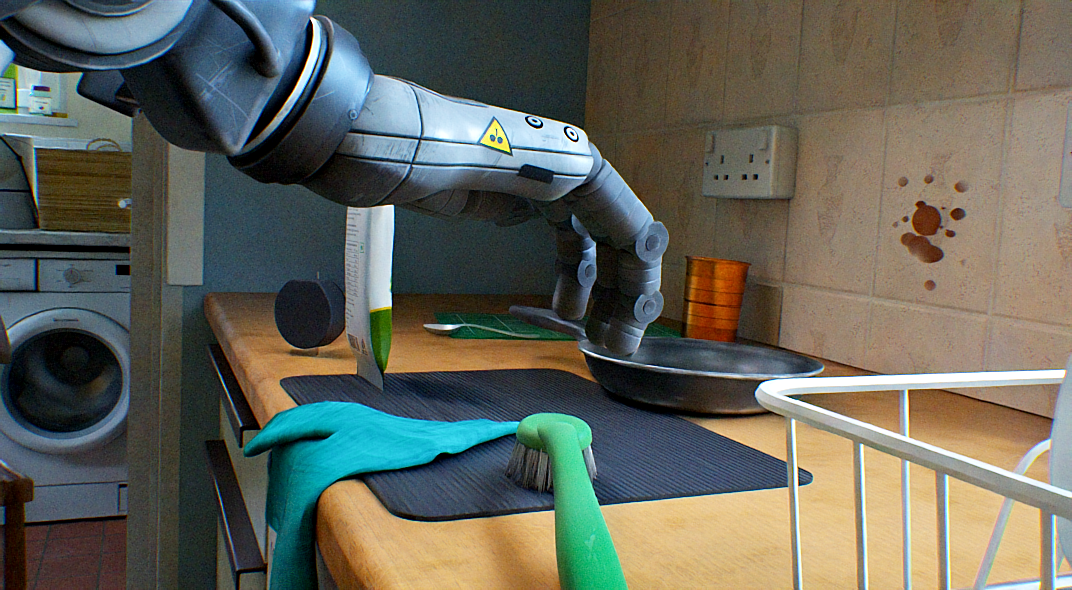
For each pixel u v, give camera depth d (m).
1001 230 0.835
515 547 0.440
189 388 1.430
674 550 0.446
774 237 1.135
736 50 1.212
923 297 0.917
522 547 0.441
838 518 0.505
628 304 0.451
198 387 1.434
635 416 0.713
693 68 1.306
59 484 2.898
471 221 1.570
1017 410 0.820
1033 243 0.805
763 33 1.159
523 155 0.381
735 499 0.529
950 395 0.875
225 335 1.080
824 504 0.528
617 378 0.743
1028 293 0.809
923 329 0.917
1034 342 0.803
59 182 2.820
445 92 1.531
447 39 1.523
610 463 0.580
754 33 1.176
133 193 1.488
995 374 0.368
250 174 0.346
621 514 0.494
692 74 1.308
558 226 0.490
